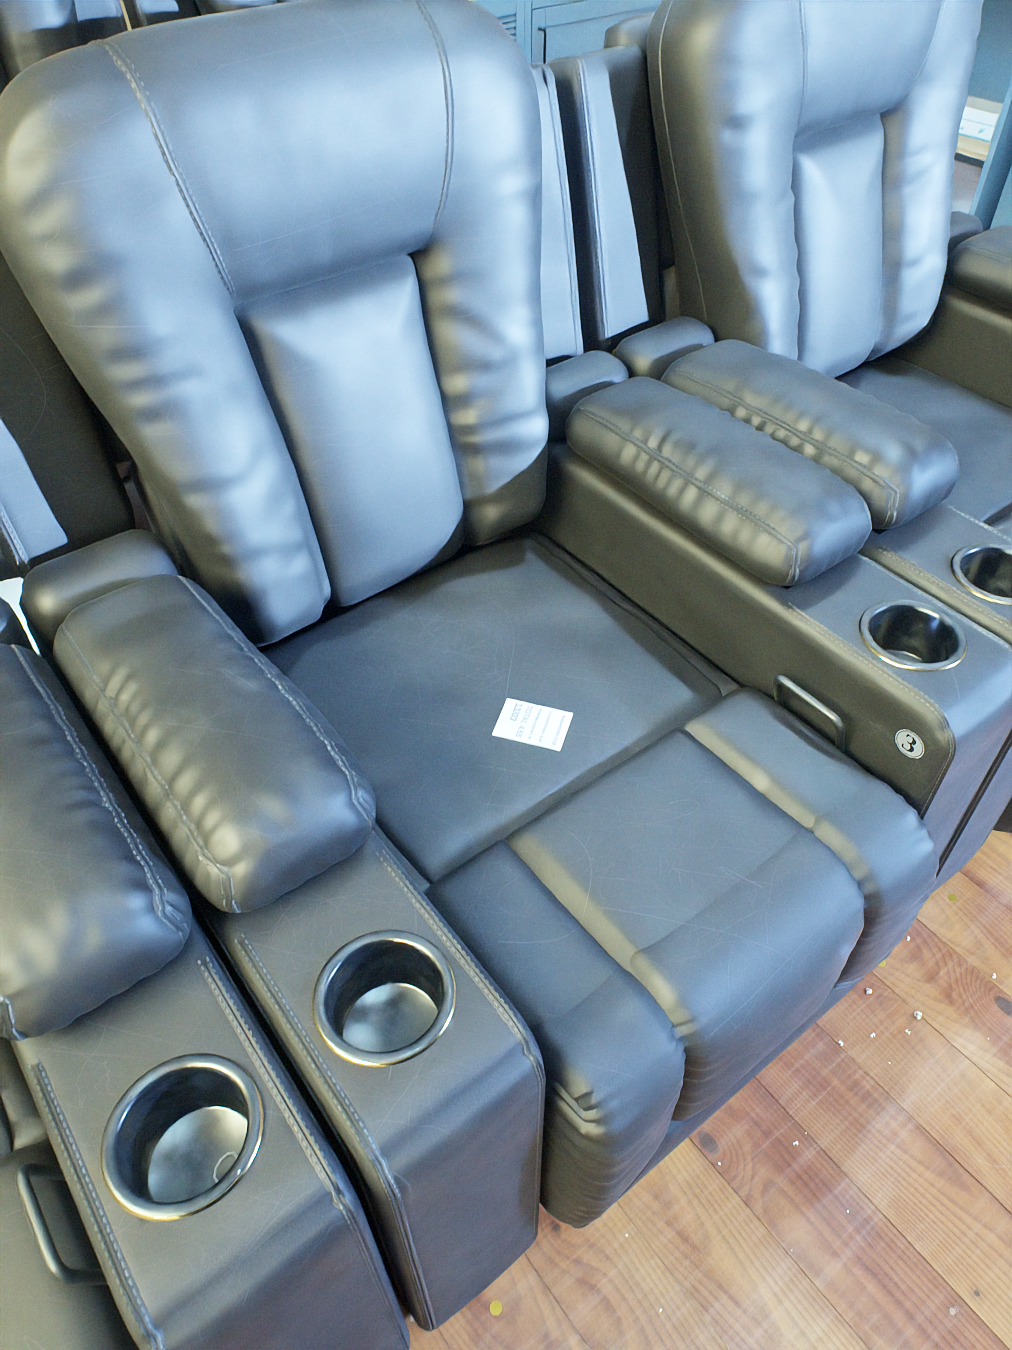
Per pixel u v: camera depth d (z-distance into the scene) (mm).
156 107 838
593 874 950
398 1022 810
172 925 741
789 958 912
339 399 1067
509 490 1234
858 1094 1226
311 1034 738
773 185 1304
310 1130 691
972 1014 1300
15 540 1031
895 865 981
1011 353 1609
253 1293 640
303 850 774
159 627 911
